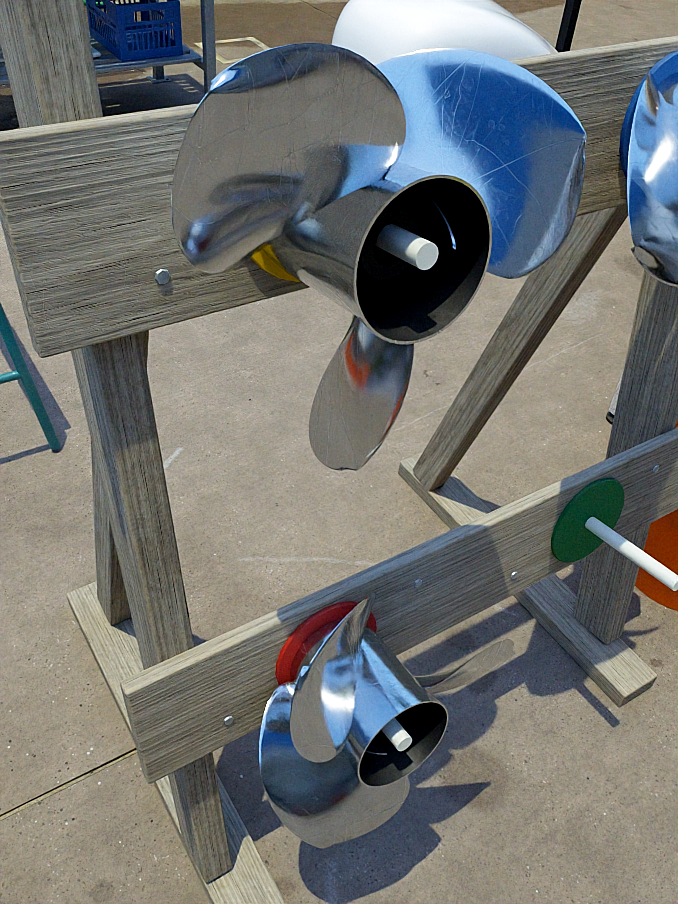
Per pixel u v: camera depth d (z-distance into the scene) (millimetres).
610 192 932
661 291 1203
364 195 588
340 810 1008
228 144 525
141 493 804
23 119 648
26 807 1319
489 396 1558
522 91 655
